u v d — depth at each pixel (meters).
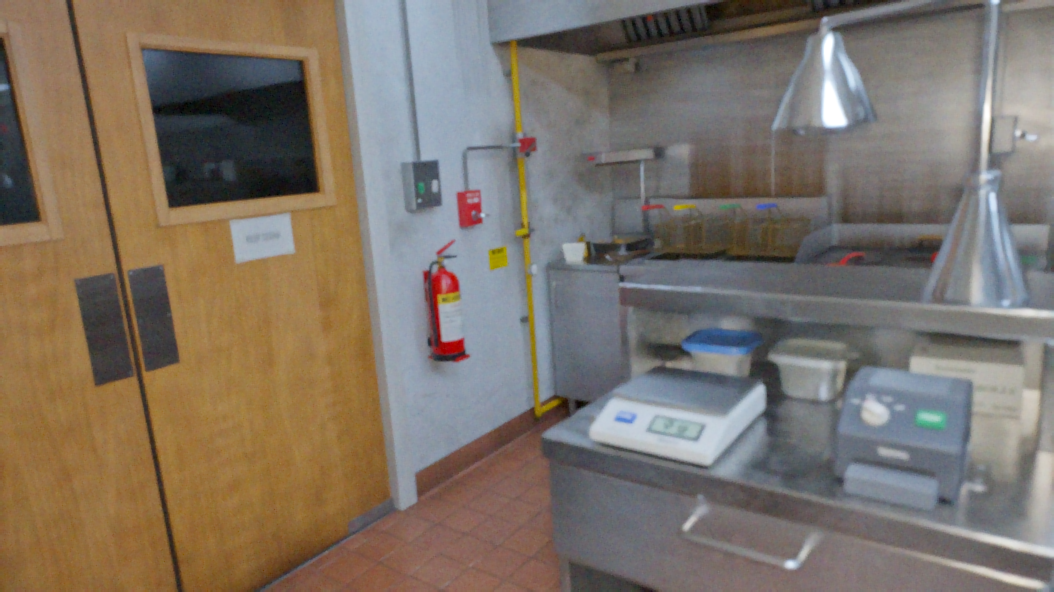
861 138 3.427
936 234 3.261
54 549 1.954
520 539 2.723
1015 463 0.894
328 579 2.546
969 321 0.940
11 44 1.785
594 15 2.929
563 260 3.741
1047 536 0.734
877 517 0.805
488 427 3.471
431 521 2.906
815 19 3.295
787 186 3.682
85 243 1.964
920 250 3.176
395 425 2.938
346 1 2.585
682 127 3.957
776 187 3.717
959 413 0.828
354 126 2.685
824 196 3.472
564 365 3.793
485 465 3.393
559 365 3.813
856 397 0.897
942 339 1.198
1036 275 1.097
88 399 1.998
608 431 1.023
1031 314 0.897
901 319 0.989
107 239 2.010
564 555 1.116
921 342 1.219
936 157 3.257
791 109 1.103
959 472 0.806
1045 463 0.889
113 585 2.090
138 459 2.124
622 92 4.132
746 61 3.676
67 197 1.920
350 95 2.663
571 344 3.736
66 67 1.896
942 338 1.198
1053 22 2.911
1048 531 0.743
